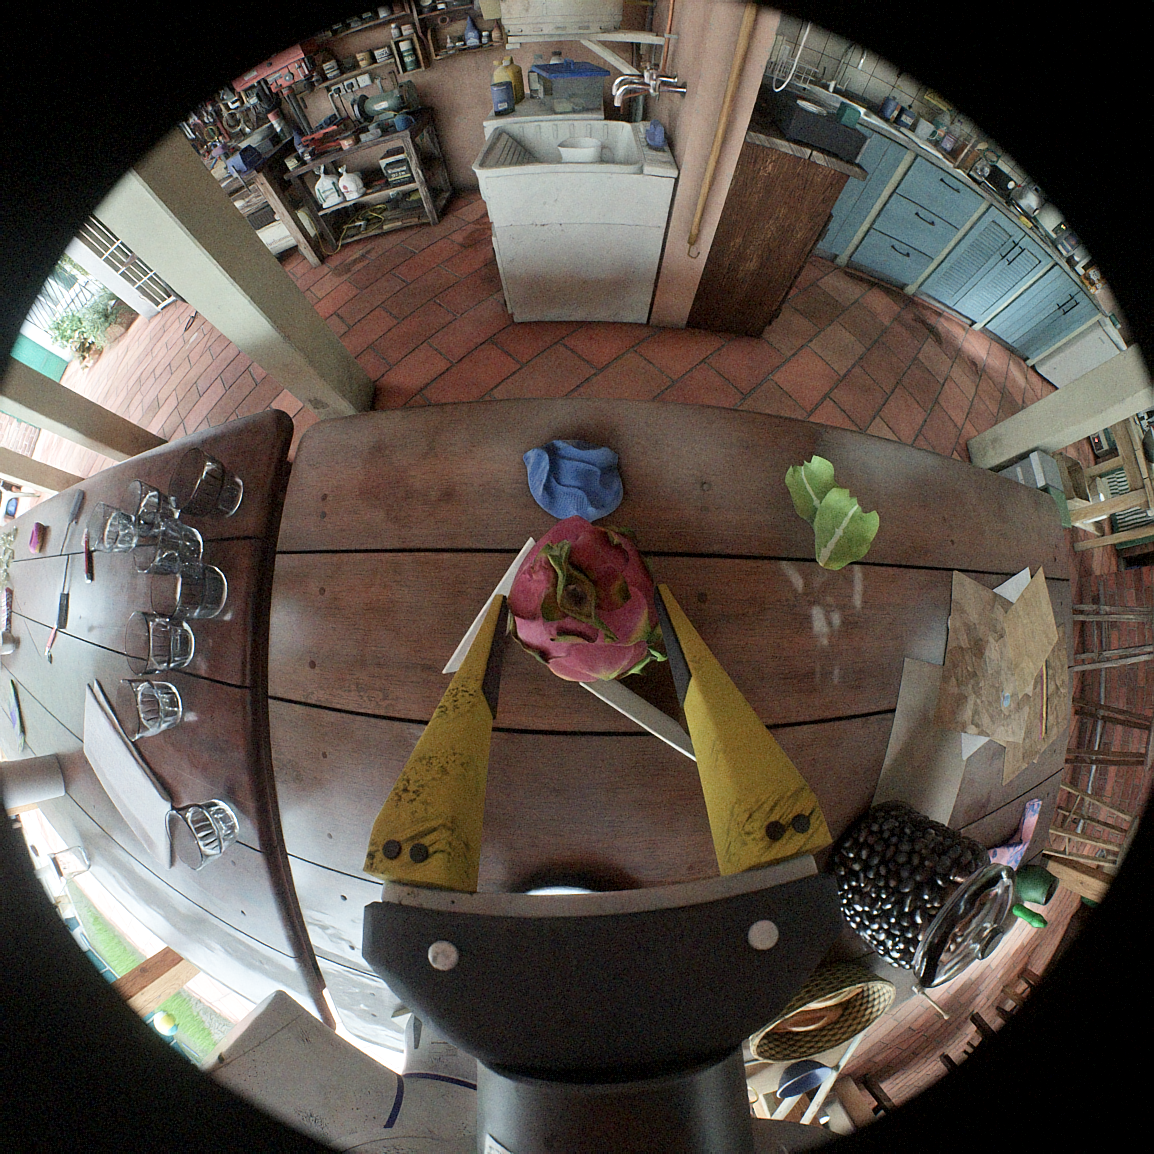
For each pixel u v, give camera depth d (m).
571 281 1.088
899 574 0.380
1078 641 1.074
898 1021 0.796
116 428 0.921
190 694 0.356
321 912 0.331
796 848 0.058
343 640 0.379
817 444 0.402
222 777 0.341
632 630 0.145
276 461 0.406
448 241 1.399
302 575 0.390
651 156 0.631
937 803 0.336
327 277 1.401
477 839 0.082
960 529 0.386
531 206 0.769
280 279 0.627
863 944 0.309
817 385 1.257
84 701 0.351
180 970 0.518
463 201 1.461
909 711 0.356
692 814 0.351
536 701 0.370
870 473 0.397
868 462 0.399
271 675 0.375
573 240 0.905
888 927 0.201
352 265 1.405
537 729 0.366
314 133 0.708
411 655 0.377
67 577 0.388
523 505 0.395
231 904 0.312
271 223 1.148
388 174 1.062
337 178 1.007
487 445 0.404
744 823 0.065
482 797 0.092
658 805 0.353
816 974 0.287
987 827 0.322
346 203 1.143
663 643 0.375
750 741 0.082
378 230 1.385
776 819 0.064
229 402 1.309
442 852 0.063
